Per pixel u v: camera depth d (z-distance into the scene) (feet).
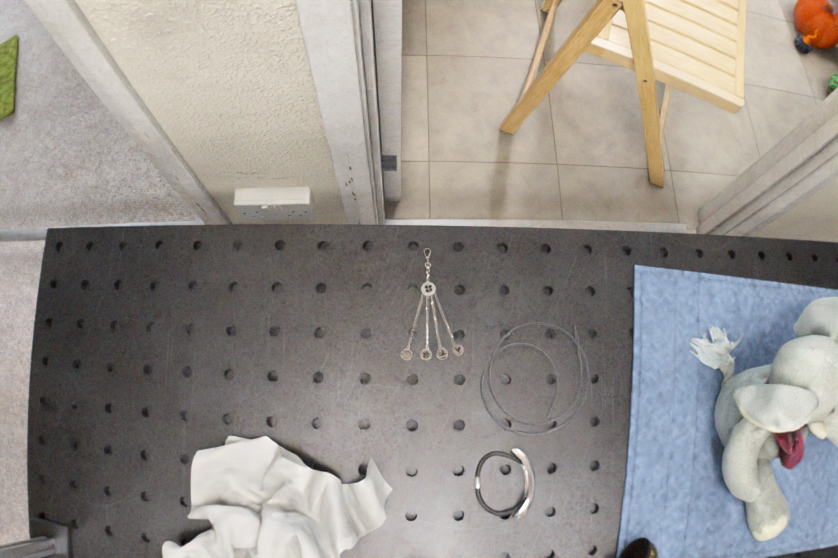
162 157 3.019
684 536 2.004
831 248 2.322
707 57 3.769
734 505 2.031
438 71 5.192
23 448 4.290
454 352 2.178
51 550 1.876
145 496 2.058
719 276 2.260
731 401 1.953
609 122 5.110
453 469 2.081
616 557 1.992
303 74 2.438
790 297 2.245
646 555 1.820
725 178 5.015
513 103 5.127
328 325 2.199
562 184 4.947
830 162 2.973
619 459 2.094
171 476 2.045
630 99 5.181
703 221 4.807
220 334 2.182
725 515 2.021
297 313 2.207
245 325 2.192
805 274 2.287
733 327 2.209
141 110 2.530
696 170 5.023
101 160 4.948
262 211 3.710
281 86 2.522
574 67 5.246
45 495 1.996
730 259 2.294
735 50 3.801
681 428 2.109
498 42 5.290
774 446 1.856
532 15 5.387
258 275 2.239
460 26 5.327
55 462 2.033
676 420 2.117
